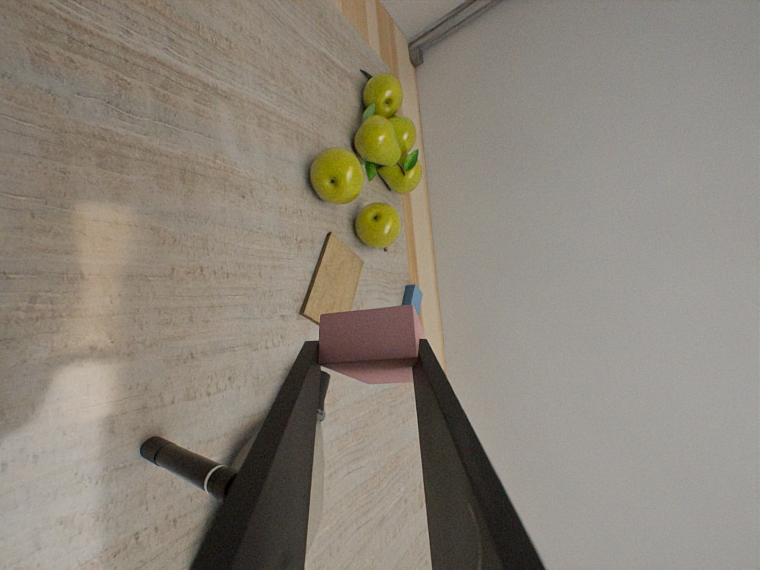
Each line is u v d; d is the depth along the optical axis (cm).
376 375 11.3
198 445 26.6
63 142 22.0
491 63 67.9
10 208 19.6
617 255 53.4
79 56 23.4
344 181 38.7
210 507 26.8
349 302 44.3
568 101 58.8
